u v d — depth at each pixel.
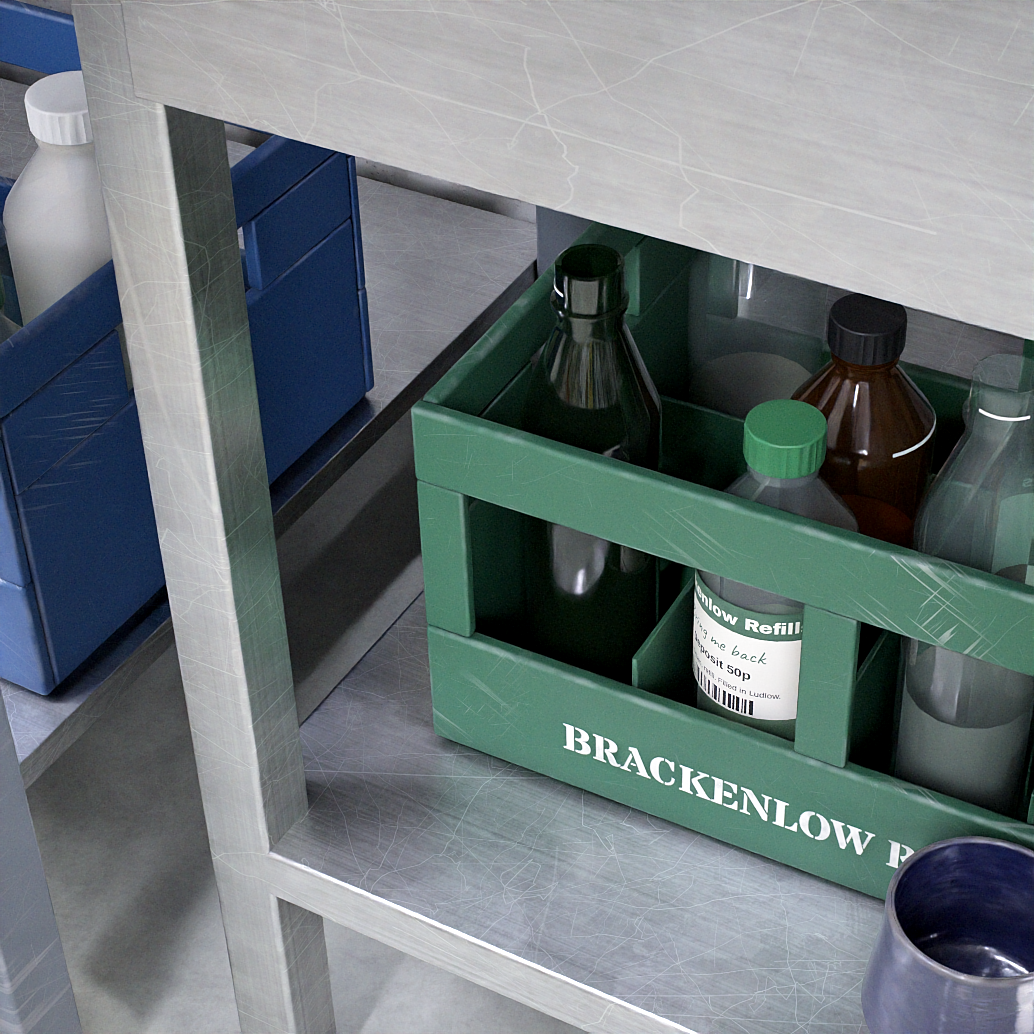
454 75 0.699
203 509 0.915
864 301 1.014
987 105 0.611
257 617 0.964
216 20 0.737
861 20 0.616
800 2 0.622
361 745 1.091
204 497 0.910
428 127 0.717
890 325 0.998
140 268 0.850
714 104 0.656
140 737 1.386
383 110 0.722
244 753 1.000
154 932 1.263
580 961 0.983
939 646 0.896
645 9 0.649
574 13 0.663
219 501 0.909
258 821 1.025
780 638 0.972
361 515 1.550
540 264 1.423
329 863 1.032
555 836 1.041
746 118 0.653
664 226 0.691
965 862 0.936
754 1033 0.950
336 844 1.041
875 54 0.620
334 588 1.490
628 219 0.697
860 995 0.964
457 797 1.062
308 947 1.105
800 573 0.909
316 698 1.408
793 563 0.908
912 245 0.649
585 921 1.000
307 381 1.245
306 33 0.720
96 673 1.136
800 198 0.660
